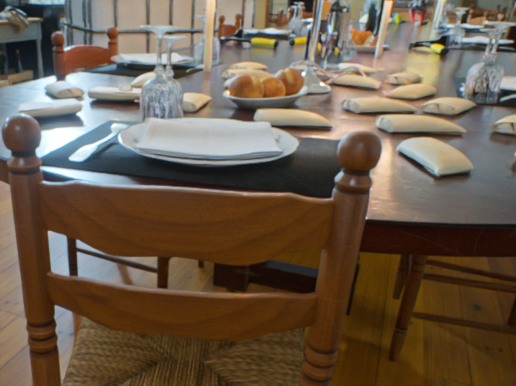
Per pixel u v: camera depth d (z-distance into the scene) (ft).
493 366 5.192
